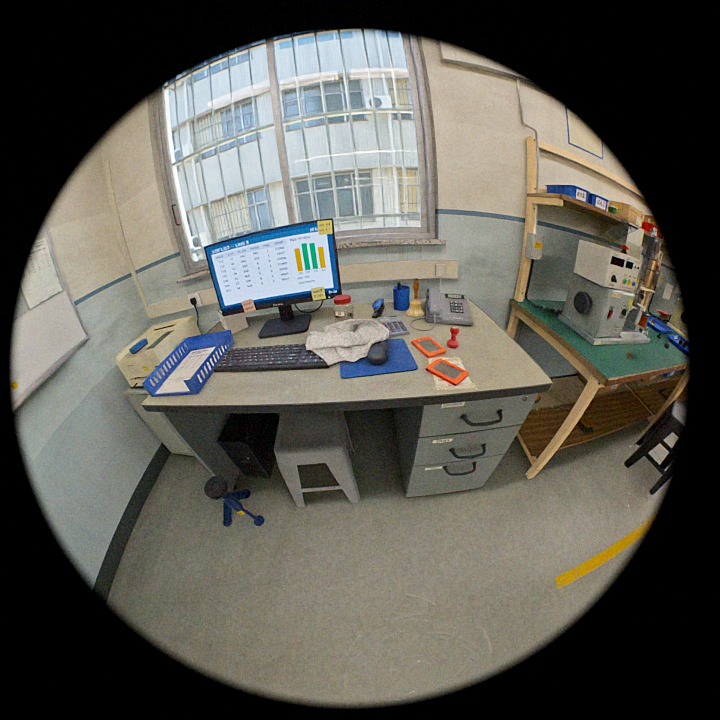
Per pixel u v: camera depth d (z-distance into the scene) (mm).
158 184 748
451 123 617
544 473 967
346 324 812
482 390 557
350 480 922
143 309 1173
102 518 666
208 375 729
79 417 687
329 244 796
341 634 548
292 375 698
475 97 508
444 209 870
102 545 593
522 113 492
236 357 786
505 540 757
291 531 941
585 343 674
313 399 601
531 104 451
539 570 587
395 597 661
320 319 1025
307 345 747
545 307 946
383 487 1101
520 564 644
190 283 1093
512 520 823
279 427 909
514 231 884
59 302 559
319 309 1131
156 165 686
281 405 595
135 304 1105
